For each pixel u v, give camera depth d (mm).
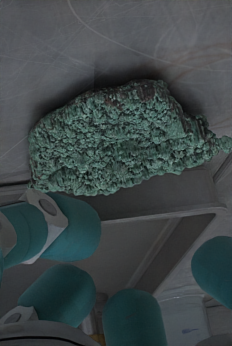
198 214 401
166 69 305
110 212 389
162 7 262
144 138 325
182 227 477
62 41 269
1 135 332
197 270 220
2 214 170
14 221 172
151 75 307
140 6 258
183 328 849
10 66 278
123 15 261
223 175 443
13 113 314
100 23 263
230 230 565
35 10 248
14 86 293
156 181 403
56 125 303
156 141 321
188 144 333
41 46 270
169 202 398
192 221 455
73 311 213
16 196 383
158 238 522
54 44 270
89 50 279
